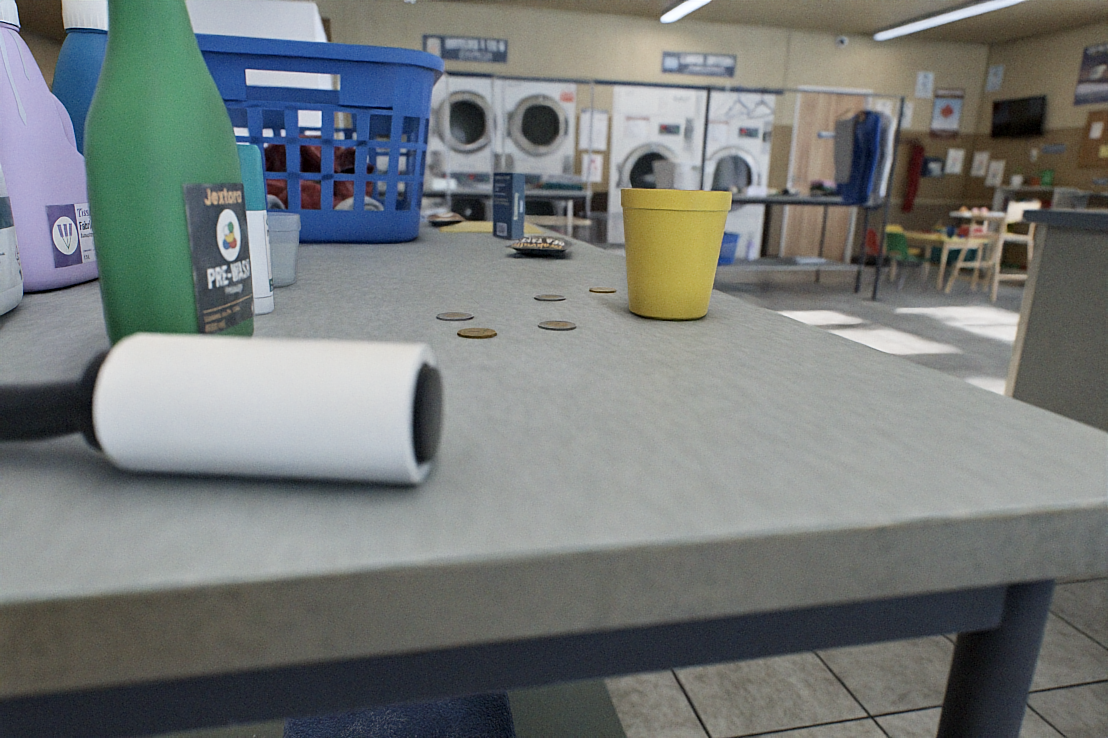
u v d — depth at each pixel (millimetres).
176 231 350
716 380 382
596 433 298
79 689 225
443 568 197
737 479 256
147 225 342
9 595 176
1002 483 258
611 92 7820
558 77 5082
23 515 215
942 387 381
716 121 8153
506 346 446
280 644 192
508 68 7535
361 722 705
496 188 1230
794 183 8641
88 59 699
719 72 8022
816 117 8480
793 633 281
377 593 194
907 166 8819
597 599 210
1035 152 8064
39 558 192
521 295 639
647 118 7975
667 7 7237
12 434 246
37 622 176
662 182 6549
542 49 7557
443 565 197
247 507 224
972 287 6971
